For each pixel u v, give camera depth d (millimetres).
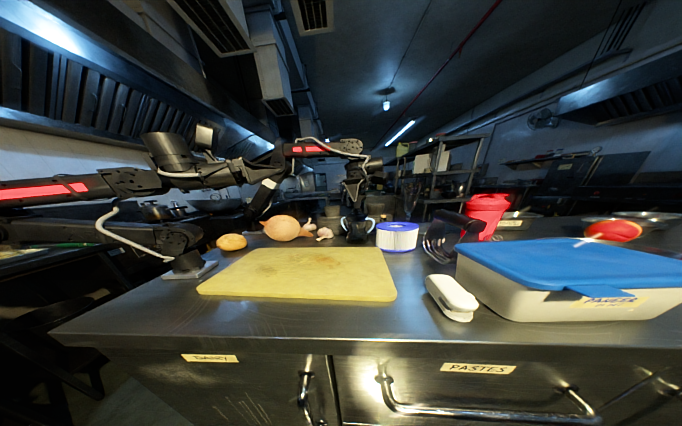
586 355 200
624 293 160
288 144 592
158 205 1496
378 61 2911
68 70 1077
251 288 328
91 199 329
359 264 396
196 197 2555
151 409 818
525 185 3178
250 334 238
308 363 283
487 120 4653
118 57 1242
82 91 1205
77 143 1421
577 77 2879
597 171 2344
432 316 247
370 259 418
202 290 334
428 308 263
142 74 1399
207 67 2781
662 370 229
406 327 232
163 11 1643
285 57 2089
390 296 279
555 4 2124
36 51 948
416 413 241
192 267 416
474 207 485
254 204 727
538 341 200
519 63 3218
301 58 2726
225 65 2764
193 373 332
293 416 404
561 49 2921
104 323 278
